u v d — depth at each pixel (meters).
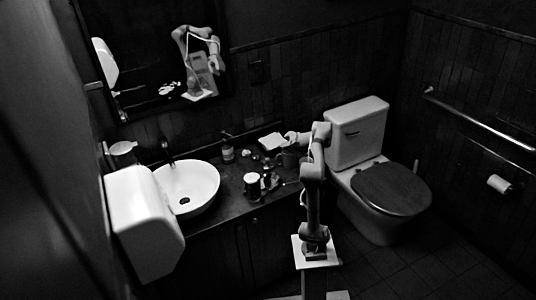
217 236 1.685
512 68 1.718
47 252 0.382
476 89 1.928
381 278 2.161
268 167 1.881
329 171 2.458
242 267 1.887
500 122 1.863
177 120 1.817
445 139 2.233
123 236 0.912
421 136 2.414
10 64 0.527
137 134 1.755
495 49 1.764
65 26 1.389
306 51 1.968
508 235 2.037
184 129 1.862
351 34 2.053
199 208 1.546
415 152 2.517
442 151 2.287
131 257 0.960
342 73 2.172
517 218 1.950
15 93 0.501
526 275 2.013
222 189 1.797
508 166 1.901
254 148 2.062
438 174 2.383
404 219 2.033
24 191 0.378
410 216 2.027
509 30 1.675
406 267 2.210
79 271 0.475
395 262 2.244
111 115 1.648
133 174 1.073
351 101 2.331
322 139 1.216
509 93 1.770
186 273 1.716
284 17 1.802
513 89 1.746
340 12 1.942
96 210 0.803
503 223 2.042
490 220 2.118
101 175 1.085
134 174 1.073
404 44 2.291
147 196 0.994
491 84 1.841
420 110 2.347
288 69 1.973
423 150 2.443
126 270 0.927
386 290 2.096
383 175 2.234
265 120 2.080
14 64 0.549
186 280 1.741
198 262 1.715
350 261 2.274
